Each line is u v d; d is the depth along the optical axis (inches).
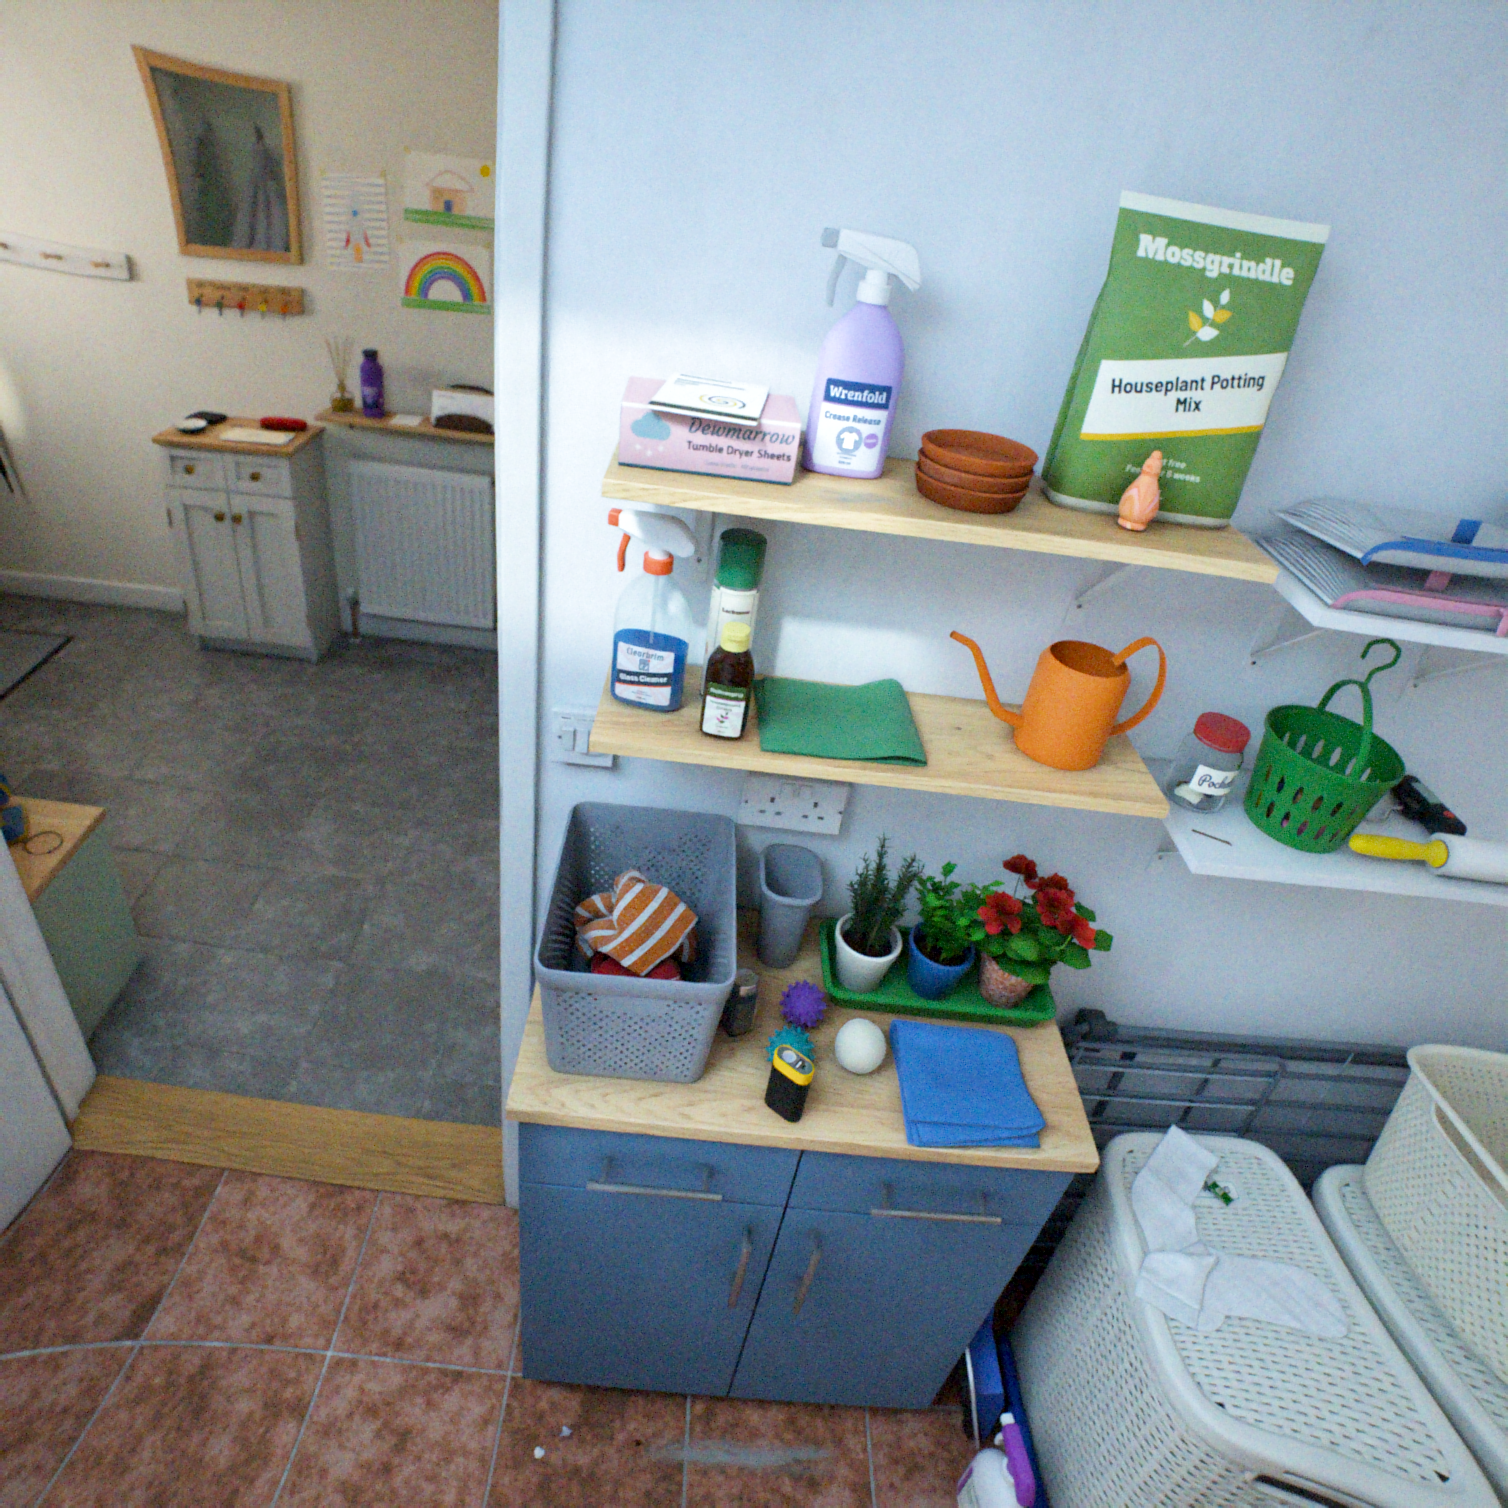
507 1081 65.96
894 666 47.93
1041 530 36.13
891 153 35.70
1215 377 35.41
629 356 40.12
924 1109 45.94
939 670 47.99
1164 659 42.81
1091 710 42.15
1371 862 44.86
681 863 53.45
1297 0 33.01
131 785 111.26
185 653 136.88
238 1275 67.37
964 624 46.54
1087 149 35.30
